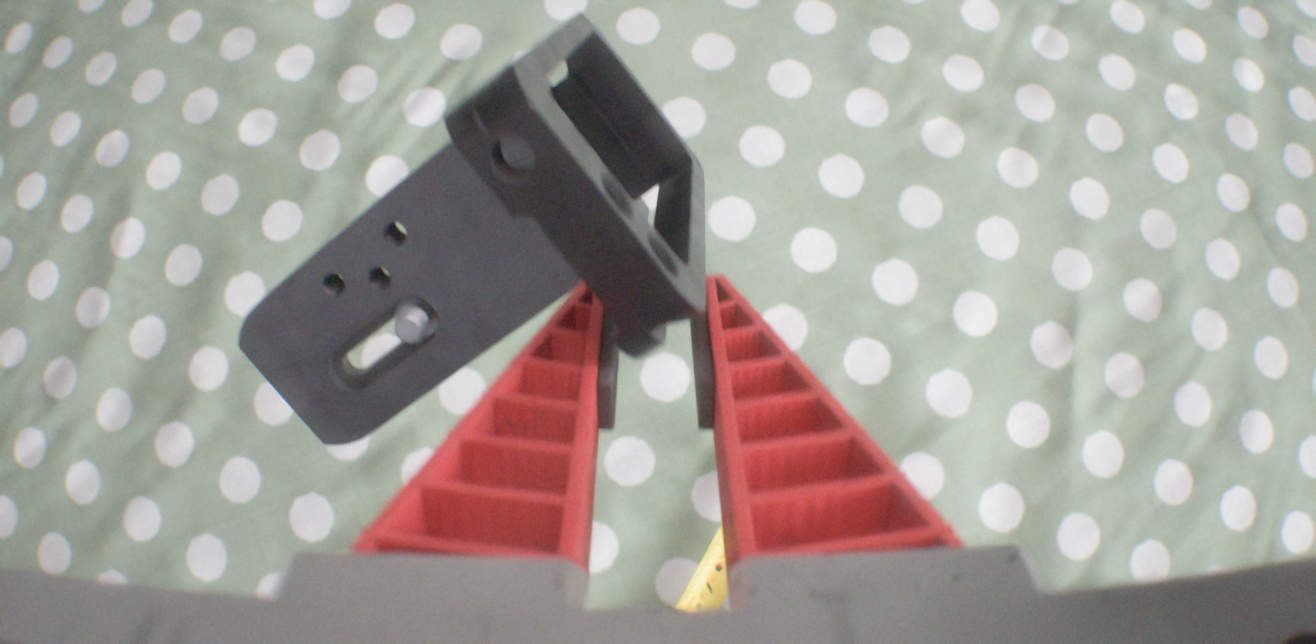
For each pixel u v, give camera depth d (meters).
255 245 0.501
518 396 0.115
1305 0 0.542
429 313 0.206
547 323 0.134
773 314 0.486
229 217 0.506
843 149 0.511
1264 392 0.468
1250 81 0.523
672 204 0.164
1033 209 0.500
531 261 0.198
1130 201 0.501
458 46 0.532
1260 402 0.467
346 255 0.199
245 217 0.506
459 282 0.200
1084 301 0.485
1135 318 0.482
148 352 0.485
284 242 0.501
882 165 0.508
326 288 0.203
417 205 0.194
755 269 0.492
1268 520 0.448
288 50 0.535
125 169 0.517
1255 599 0.061
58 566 0.452
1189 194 0.502
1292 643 0.054
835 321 0.484
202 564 0.453
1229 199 0.501
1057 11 0.536
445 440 0.106
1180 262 0.490
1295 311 0.481
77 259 0.501
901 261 0.493
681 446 0.468
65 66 0.540
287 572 0.081
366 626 0.063
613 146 0.191
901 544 0.089
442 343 0.205
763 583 0.081
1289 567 0.064
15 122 0.529
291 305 0.204
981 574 0.080
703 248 0.143
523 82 0.111
